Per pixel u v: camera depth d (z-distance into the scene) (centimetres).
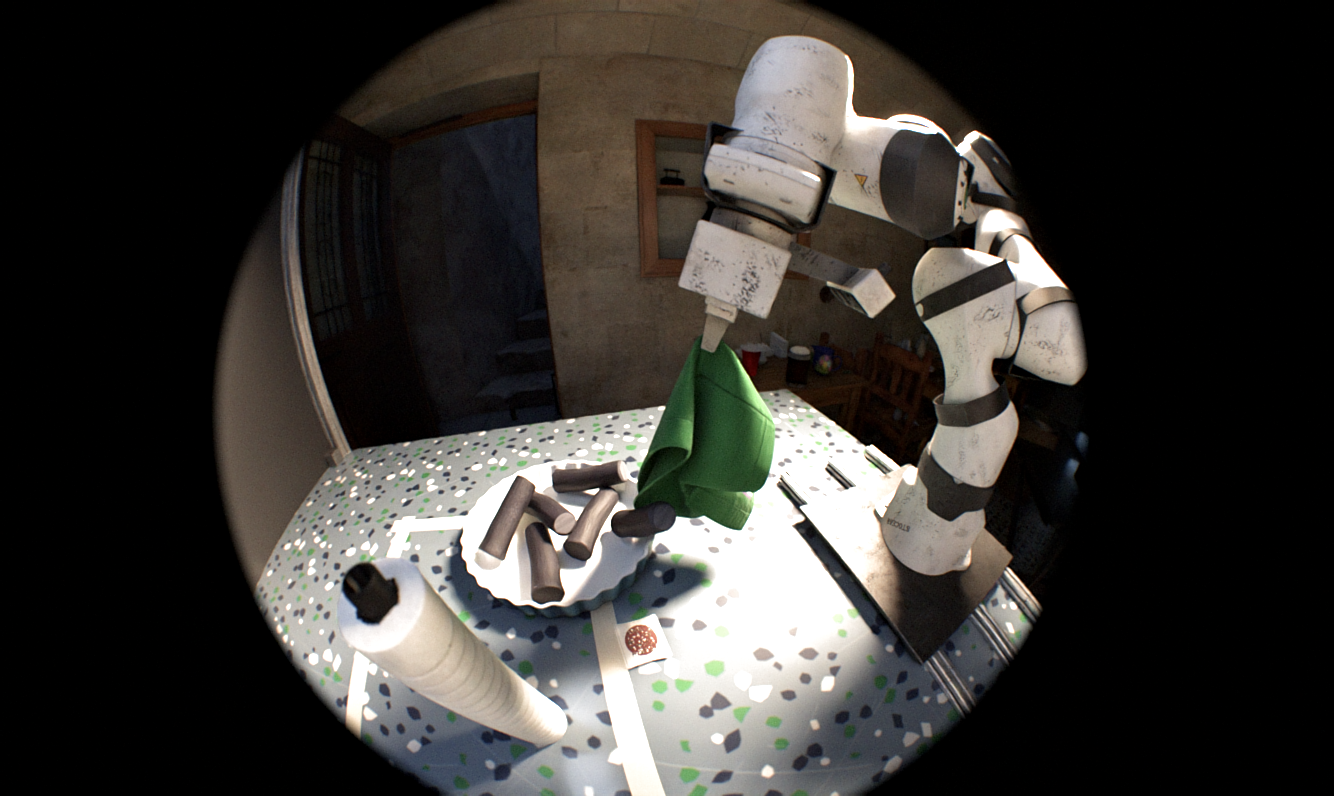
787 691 22.4
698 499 31.4
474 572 32.5
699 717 21.3
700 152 131.2
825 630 28.0
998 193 19.5
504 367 268.9
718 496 32.4
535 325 293.5
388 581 9.3
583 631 30.6
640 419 74.8
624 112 101.6
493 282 246.6
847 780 10.9
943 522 26.7
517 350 266.5
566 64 83.0
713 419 27.6
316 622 21.4
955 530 25.7
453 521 45.1
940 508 26.7
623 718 21.4
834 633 27.3
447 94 77.7
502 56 70.5
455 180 171.5
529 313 313.9
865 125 14.7
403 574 10.0
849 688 20.7
